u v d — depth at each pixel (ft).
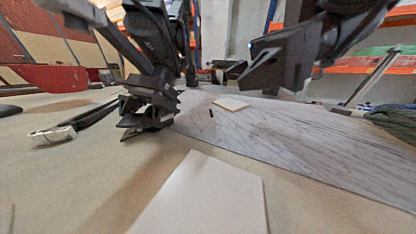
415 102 4.653
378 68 3.232
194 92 1.599
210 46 6.541
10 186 0.314
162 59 0.534
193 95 1.416
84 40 9.999
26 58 7.529
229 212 0.249
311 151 0.468
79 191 0.305
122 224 0.242
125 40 0.403
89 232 0.230
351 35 0.302
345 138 0.564
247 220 0.236
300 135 0.583
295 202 0.290
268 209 0.274
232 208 0.256
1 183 0.321
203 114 0.827
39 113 0.799
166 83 0.544
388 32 4.301
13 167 0.372
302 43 0.228
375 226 0.248
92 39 10.489
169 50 0.522
